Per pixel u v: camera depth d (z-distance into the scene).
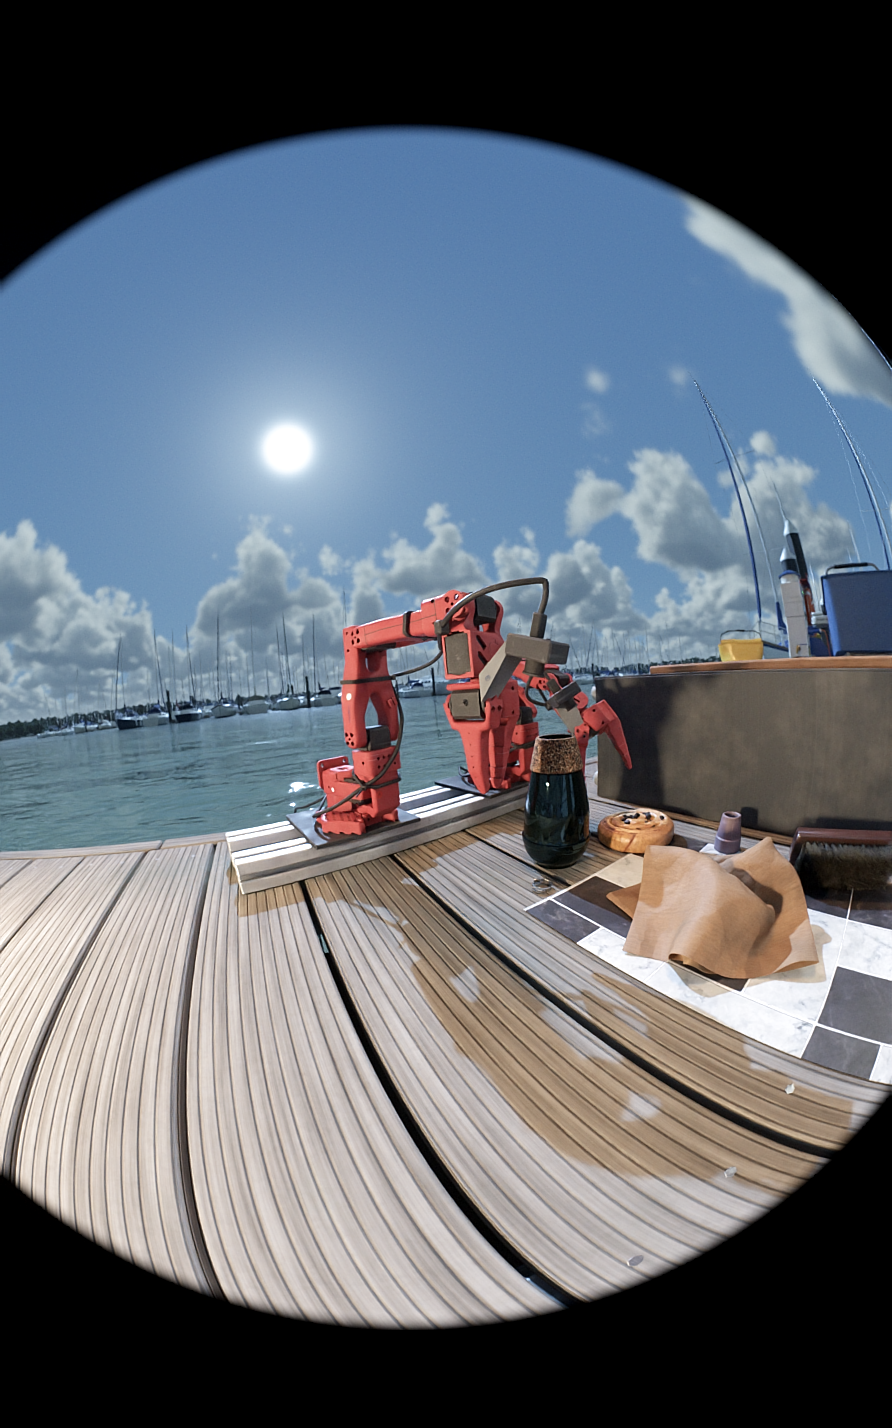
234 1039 0.169
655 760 0.502
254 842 0.461
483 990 0.218
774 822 0.317
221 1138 0.088
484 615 0.310
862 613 0.713
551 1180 0.064
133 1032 0.149
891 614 0.548
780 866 0.182
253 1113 0.111
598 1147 0.075
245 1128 0.099
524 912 0.313
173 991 0.205
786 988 0.112
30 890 0.299
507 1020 0.185
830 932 0.127
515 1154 0.085
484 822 0.571
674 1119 0.072
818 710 0.256
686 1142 0.054
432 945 0.281
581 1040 0.154
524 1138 0.094
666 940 0.211
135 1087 0.103
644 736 0.518
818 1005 0.079
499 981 0.225
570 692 0.425
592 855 0.403
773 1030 0.089
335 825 0.447
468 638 0.289
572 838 0.368
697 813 0.434
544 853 0.378
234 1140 0.089
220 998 0.207
